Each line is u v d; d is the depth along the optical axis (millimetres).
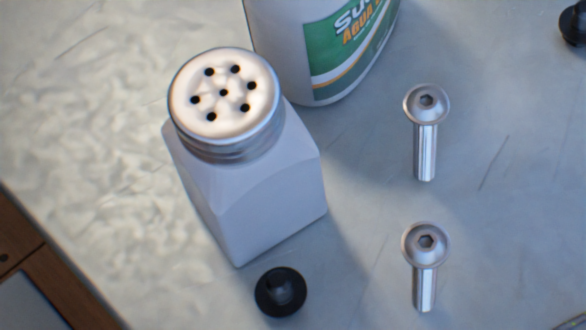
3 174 482
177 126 387
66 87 503
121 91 502
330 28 441
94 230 469
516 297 454
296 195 437
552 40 514
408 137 490
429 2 525
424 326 448
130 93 501
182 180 459
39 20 521
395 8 501
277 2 426
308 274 459
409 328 448
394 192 477
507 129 492
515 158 485
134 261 462
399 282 457
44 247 1506
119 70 507
